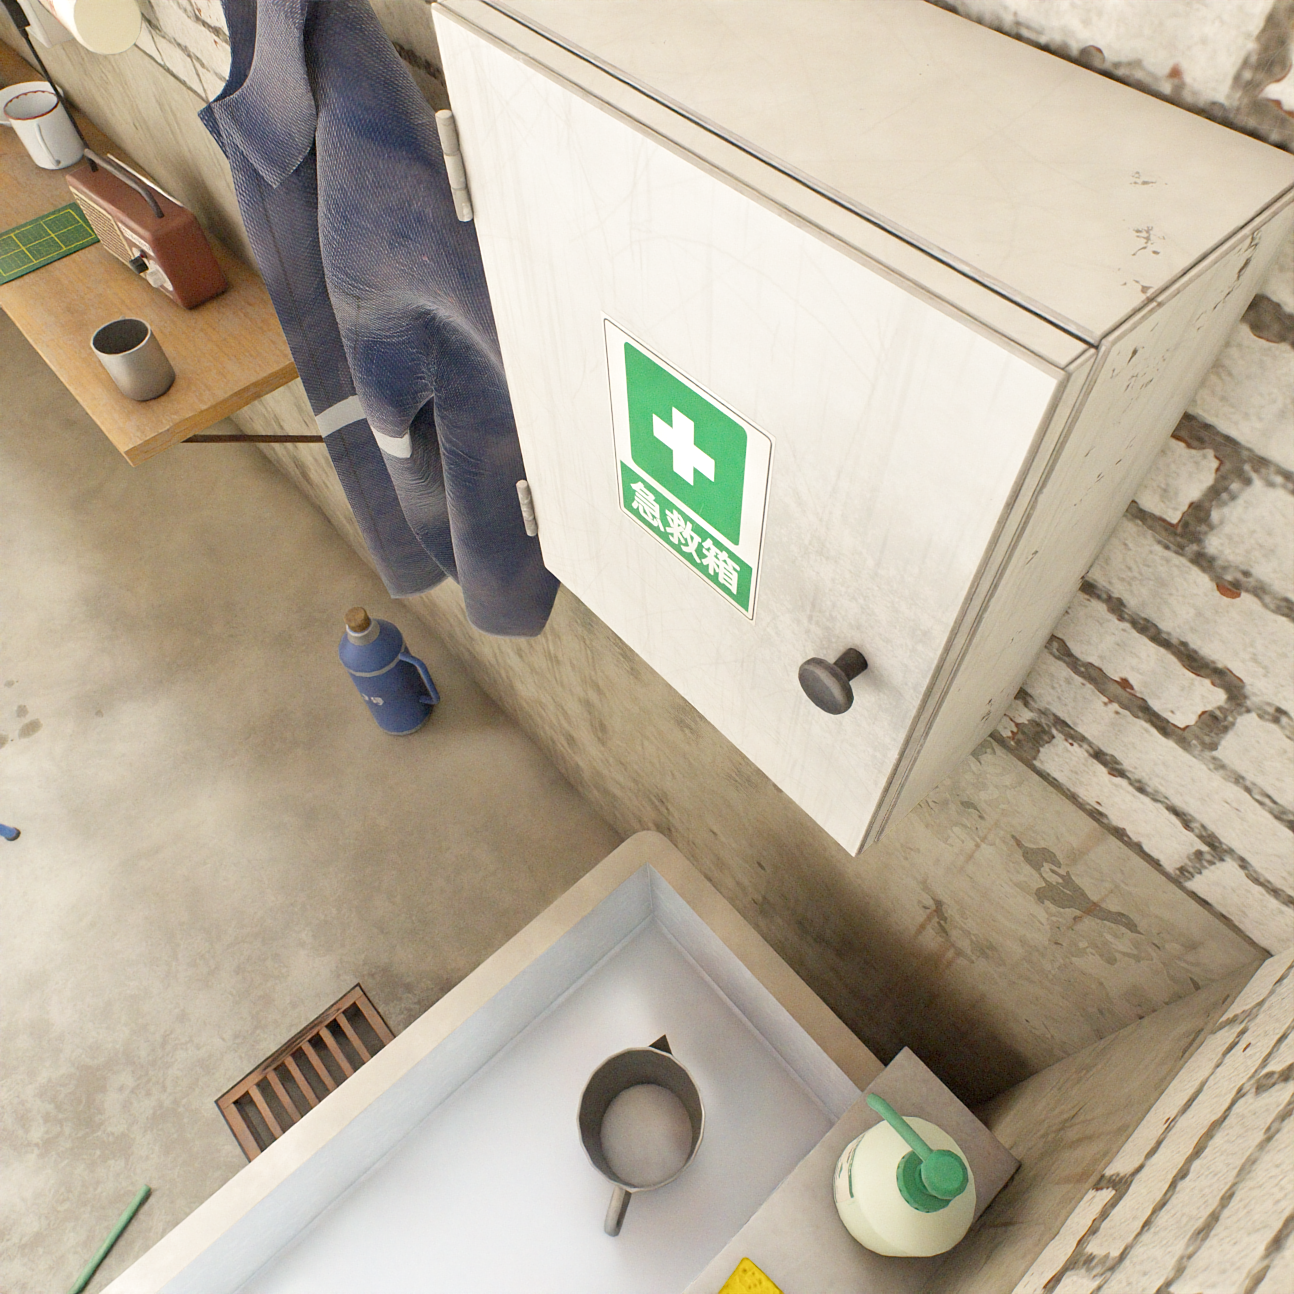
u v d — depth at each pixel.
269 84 0.679
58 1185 1.633
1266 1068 0.461
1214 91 0.355
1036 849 0.748
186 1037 1.754
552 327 0.521
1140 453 0.422
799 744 0.595
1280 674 0.483
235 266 1.533
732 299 0.387
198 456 2.556
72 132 1.683
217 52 1.103
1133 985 0.757
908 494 0.374
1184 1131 0.489
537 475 0.670
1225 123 0.358
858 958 1.235
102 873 1.930
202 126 1.294
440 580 1.216
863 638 0.463
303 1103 1.742
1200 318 0.344
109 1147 1.661
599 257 0.444
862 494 0.396
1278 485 0.425
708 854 1.498
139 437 1.330
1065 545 0.438
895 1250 0.612
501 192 0.478
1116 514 0.476
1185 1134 0.485
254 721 2.109
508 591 1.116
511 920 1.849
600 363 0.503
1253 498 0.437
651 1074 1.091
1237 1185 0.387
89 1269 1.550
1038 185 0.337
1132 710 0.579
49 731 2.113
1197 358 0.380
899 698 0.470
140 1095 1.704
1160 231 0.321
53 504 2.479
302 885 1.902
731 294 0.385
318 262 0.812
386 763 2.042
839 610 0.464
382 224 0.738
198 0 1.055
